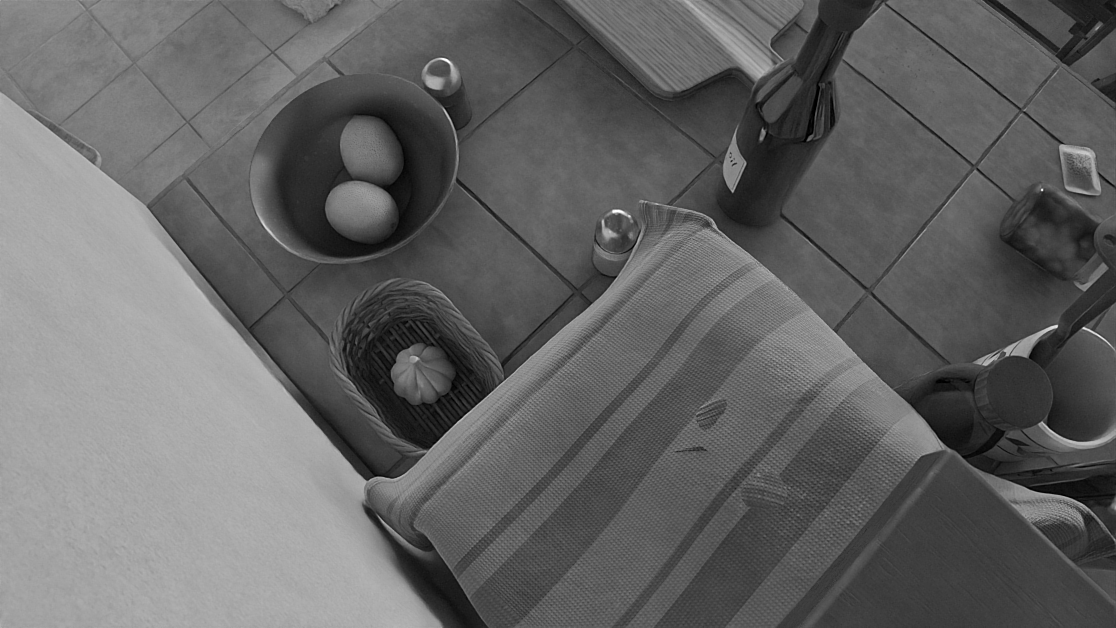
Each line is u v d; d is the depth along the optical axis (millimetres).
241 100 1923
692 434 400
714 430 395
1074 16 1463
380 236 647
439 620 410
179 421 308
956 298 669
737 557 359
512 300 674
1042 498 376
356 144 653
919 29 760
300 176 687
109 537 184
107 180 624
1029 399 425
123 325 344
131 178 1861
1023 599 203
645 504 398
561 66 746
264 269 688
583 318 504
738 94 734
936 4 770
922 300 669
